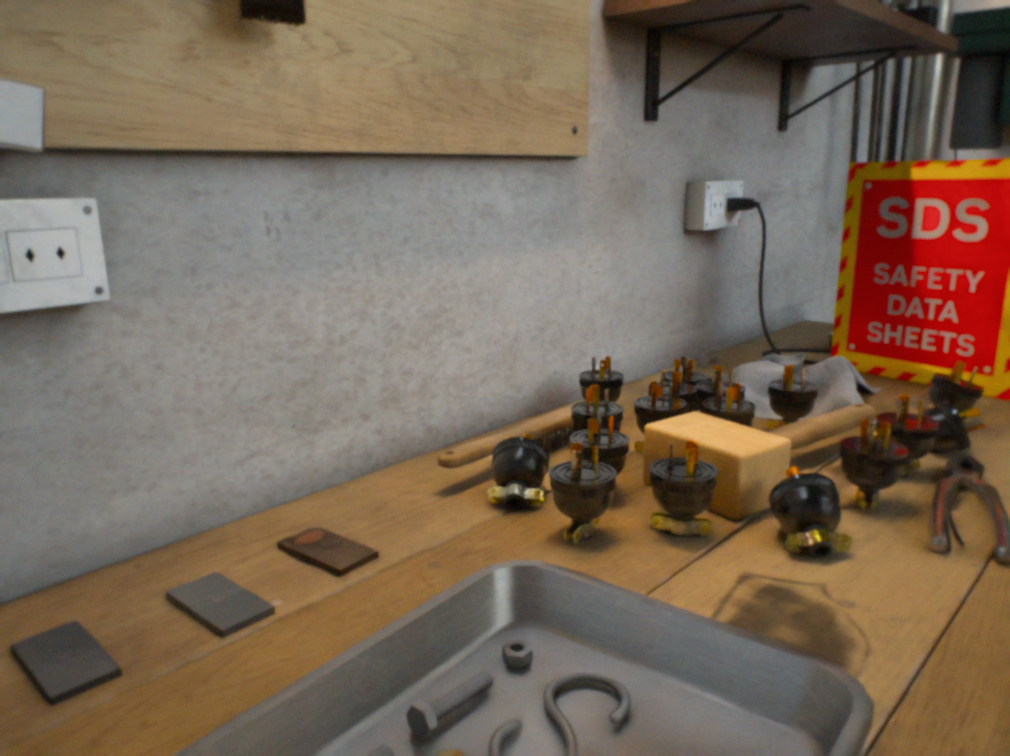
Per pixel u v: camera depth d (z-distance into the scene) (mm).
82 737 432
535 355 992
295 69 660
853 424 854
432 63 768
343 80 697
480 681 453
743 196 1344
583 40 932
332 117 694
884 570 600
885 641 509
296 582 595
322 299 741
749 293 1422
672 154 1155
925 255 1090
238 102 628
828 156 1592
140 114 574
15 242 515
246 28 623
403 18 734
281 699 399
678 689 462
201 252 646
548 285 989
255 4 577
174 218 625
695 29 1067
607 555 630
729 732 426
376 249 779
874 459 678
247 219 671
